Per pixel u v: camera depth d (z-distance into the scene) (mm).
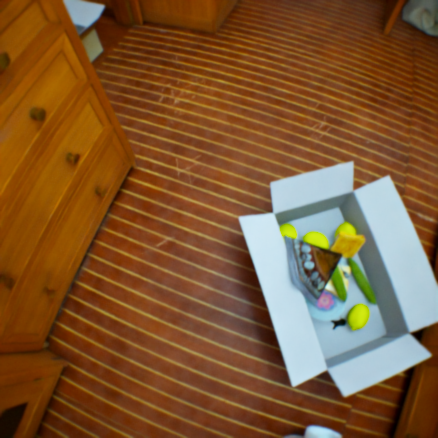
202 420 911
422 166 1216
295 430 892
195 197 1178
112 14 1575
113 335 1009
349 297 1037
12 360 730
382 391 921
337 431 883
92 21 1330
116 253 1109
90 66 709
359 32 1520
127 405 928
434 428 664
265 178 1201
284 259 920
